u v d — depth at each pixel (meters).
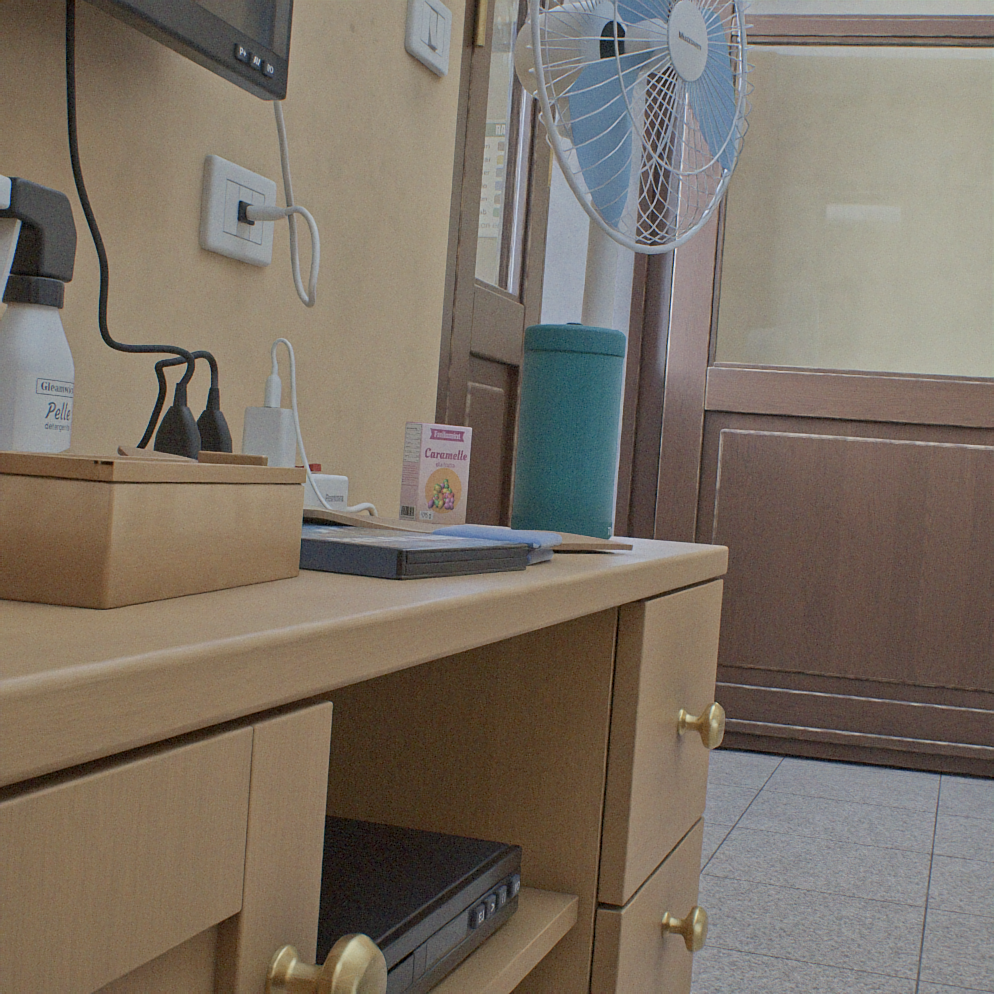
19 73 0.977
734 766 2.827
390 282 1.618
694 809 1.160
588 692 0.933
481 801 0.955
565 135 1.502
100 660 0.345
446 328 1.806
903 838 2.325
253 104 1.290
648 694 0.951
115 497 0.447
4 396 0.777
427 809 0.967
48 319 0.796
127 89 1.101
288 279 1.382
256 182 1.288
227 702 0.400
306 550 0.656
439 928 0.738
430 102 1.690
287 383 1.397
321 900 0.734
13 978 0.317
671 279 3.066
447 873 0.799
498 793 0.951
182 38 0.991
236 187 1.255
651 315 3.079
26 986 0.321
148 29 0.966
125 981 0.376
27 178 0.995
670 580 0.987
